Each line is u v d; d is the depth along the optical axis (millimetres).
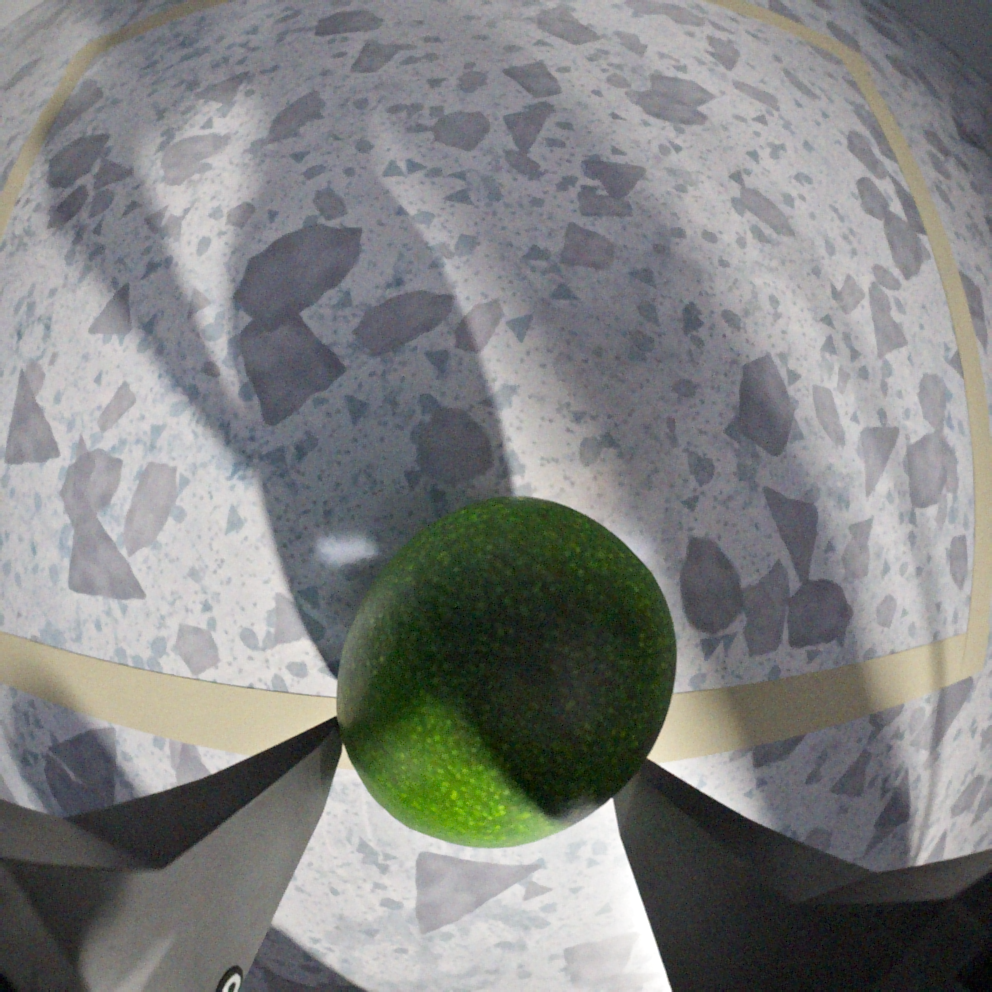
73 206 116
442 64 124
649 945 122
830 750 127
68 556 115
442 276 123
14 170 113
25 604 113
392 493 121
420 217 123
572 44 127
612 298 125
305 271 121
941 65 149
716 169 128
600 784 52
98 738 114
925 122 140
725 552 125
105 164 117
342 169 122
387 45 124
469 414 122
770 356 127
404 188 123
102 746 114
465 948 119
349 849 118
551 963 120
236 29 120
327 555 120
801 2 138
